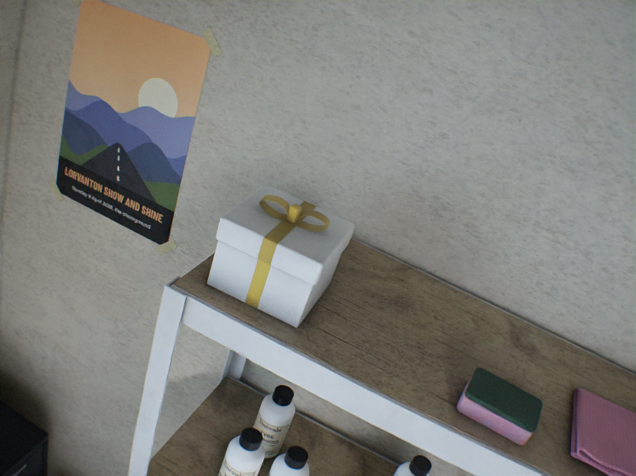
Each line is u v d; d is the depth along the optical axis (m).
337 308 0.837
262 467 1.069
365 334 0.805
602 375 0.898
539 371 0.855
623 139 0.837
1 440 1.283
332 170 1.023
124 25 1.061
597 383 0.874
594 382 0.874
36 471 1.365
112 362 1.399
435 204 0.980
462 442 0.693
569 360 0.906
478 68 0.878
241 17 0.979
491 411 0.707
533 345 0.912
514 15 0.831
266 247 0.735
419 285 0.961
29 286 1.415
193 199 1.145
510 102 0.879
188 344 1.286
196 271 0.808
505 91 0.876
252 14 0.971
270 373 1.233
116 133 1.154
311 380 0.738
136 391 1.405
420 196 0.984
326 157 1.018
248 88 1.022
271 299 0.767
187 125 1.090
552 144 0.879
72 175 1.234
